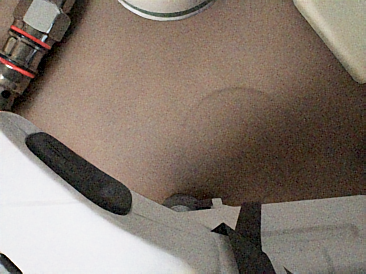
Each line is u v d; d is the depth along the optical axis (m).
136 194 0.147
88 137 0.342
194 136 0.339
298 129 0.336
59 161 0.131
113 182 0.142
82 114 0.343
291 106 0.336
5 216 0.123
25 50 0.319
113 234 0.118
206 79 0.339
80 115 0.343
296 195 0.335
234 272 0.124
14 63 0.317
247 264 0.127
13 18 0.346
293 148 0.335
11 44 0.319
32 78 0.345
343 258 0.183
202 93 0.339
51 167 0.125
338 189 0.334
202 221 0.233
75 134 0.343
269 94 0.337
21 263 0.122
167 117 0.340
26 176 0.123
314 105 0.335
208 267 0.119
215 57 0.339
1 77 0.319
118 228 0.118
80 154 0.342
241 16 0.339
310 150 0.335
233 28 0.339
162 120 0.340
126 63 0.342
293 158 0.335
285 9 0.337
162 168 0.339
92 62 0.343
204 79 0.339
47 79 0.344
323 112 0.335
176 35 0.340
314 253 0.188
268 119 0.337
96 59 0.343
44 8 0.316
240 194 0.337
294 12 0.337
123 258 0.117
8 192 0.123
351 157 0.334
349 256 0.184
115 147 0.341
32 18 0.315
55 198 0.121
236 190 0.337
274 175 0.336
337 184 0.334
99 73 0.342
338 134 0.334
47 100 0.344
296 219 0.224
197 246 0.126
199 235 0.134
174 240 0.125
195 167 0.338
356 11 0.317
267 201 0.336
